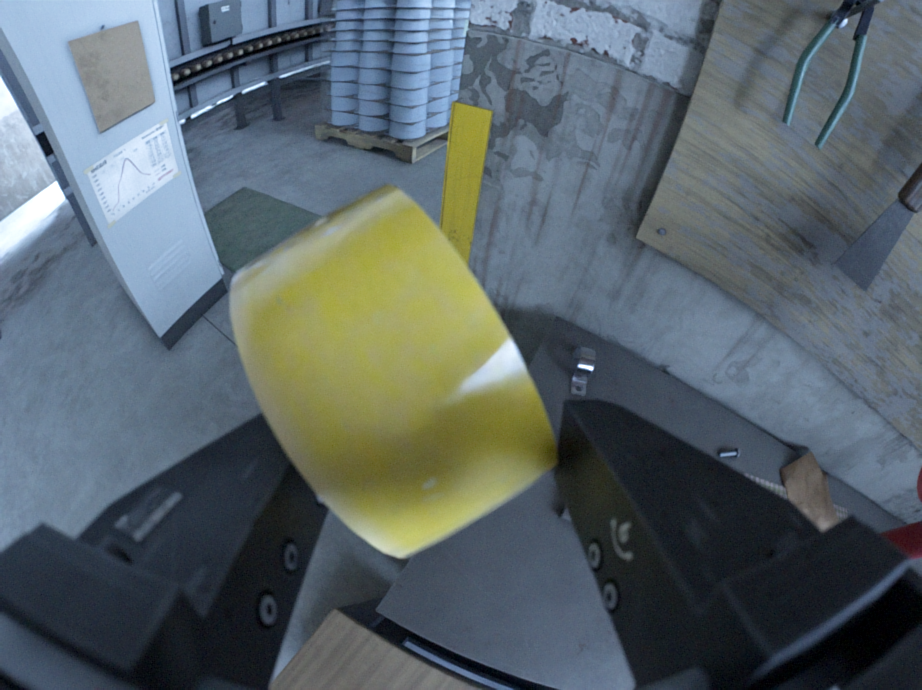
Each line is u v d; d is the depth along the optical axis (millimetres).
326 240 79
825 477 382
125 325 1387
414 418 70
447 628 281
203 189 2169
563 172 396
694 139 271
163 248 1116
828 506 332
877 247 176
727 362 434
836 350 289
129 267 983
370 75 2100
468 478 77
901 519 323
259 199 2071
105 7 386
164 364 1305
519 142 395
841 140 165
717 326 411
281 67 2639
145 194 914
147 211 960
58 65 374
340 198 2115
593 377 476
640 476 62
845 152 169
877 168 152
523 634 281
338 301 71
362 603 417
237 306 74
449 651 744
